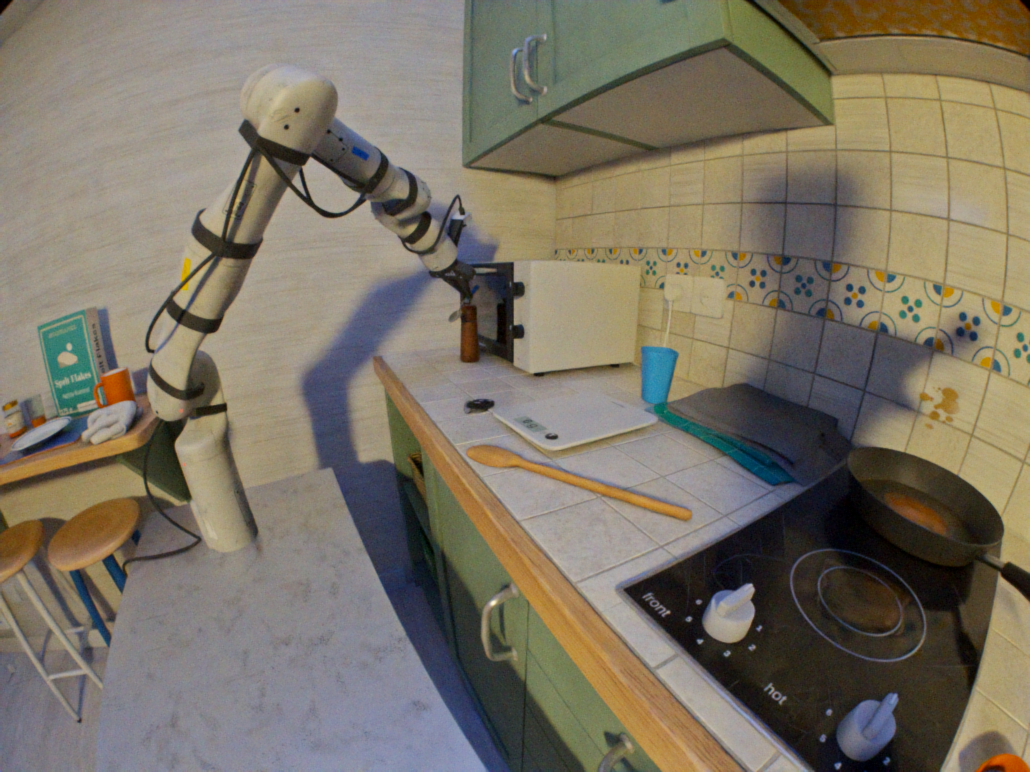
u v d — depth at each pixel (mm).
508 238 1169
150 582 472
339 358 1089
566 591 309
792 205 538
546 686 428
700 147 663
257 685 359
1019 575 161
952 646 182
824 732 164
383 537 1381
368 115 841
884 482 423
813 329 576
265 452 1083
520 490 453
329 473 828
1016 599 193
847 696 182
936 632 201
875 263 440
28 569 724
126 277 709
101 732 229
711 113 509
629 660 245
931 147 277
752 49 295
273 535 620
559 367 877
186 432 511
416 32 767
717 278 736
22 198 406
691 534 372
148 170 624
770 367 675
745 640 243
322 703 354
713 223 704
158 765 229
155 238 714
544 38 535
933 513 343
